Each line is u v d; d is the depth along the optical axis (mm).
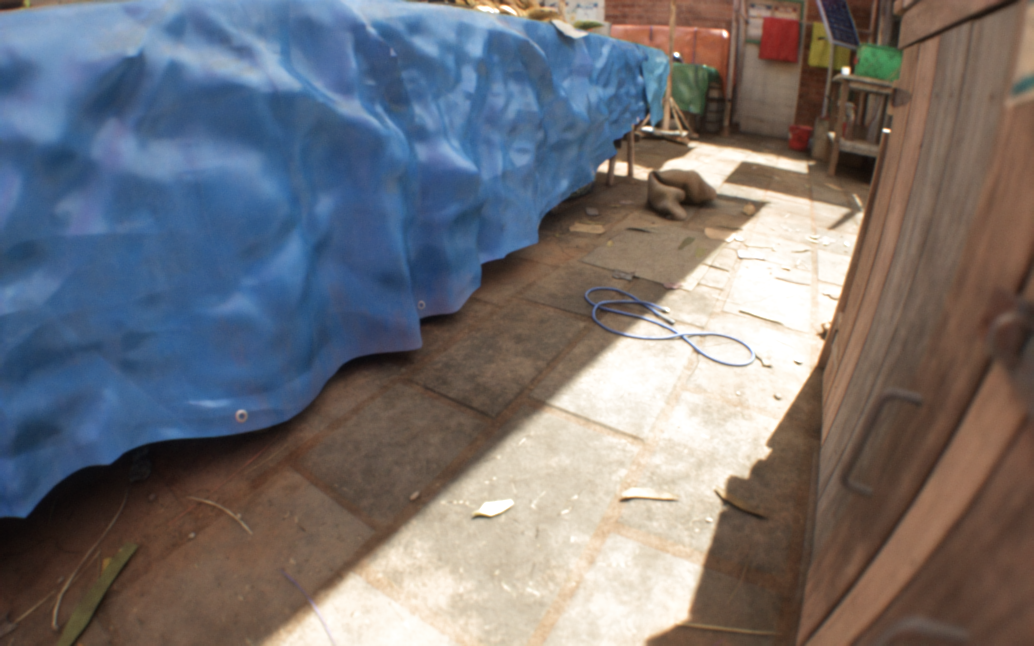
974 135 284
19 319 389
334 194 814
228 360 669
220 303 646
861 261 701
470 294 1171
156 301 567
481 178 1098
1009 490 161
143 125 482
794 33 4699
